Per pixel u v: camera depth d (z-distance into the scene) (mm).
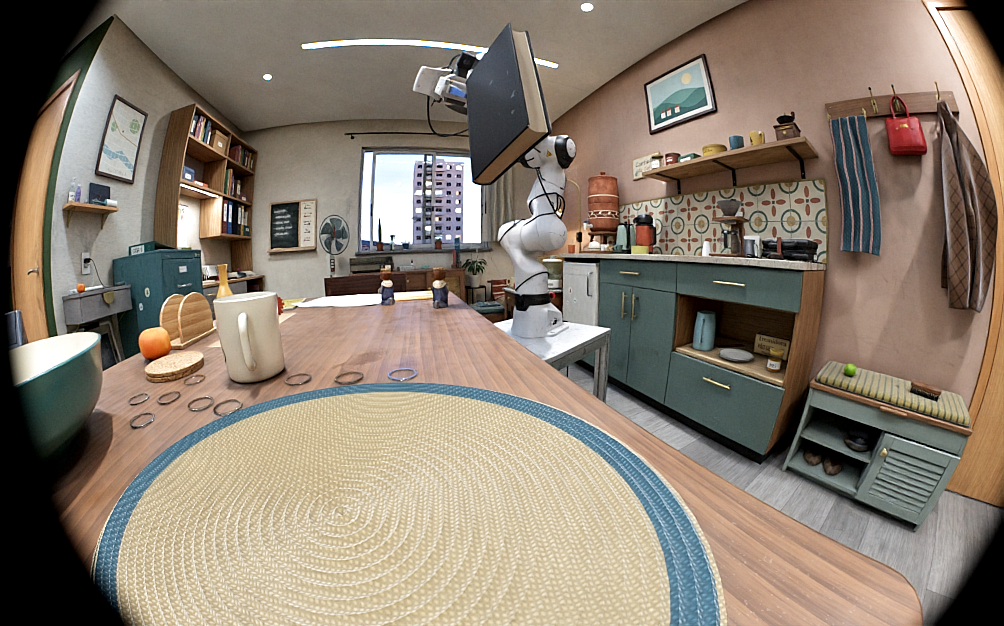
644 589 66
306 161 2471
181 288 963
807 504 597
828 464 661
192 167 1296
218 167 1560
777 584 50
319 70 1556
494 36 1586
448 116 2897
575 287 2184
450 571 79
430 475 138
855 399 581
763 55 954
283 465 115
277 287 2515
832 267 906
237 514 69
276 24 875
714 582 61
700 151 1548
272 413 164
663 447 168
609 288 1833
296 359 305
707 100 1391
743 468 923
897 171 509
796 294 787
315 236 2633
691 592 60
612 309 1817
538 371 312
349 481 119
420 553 85
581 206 2864
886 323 646
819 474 663
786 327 1139
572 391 262
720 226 1497
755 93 1094
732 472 919
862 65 472
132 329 649
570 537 97
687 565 72
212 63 847
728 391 1063
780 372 933
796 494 670
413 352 366
